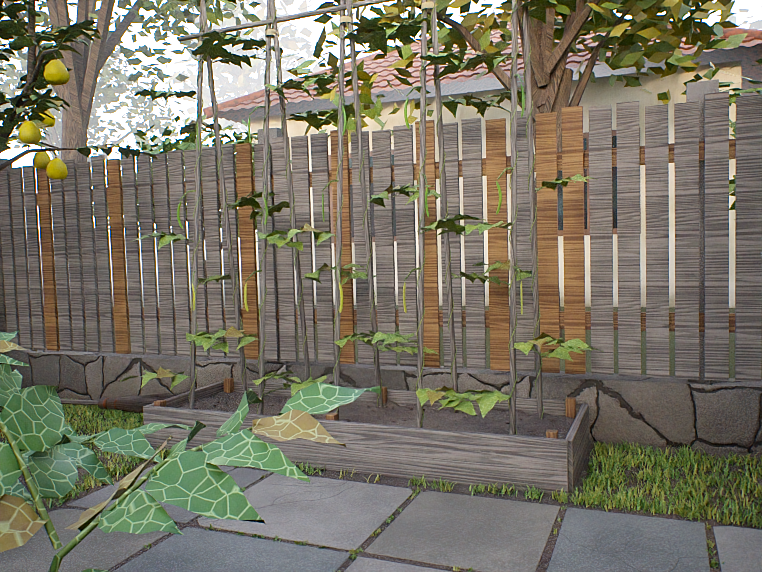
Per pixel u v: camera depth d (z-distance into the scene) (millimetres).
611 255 2942
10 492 595
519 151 3062
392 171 3325
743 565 1839
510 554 1947
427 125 3220
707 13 6089
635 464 2689
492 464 2469
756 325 2746
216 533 2151
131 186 3929
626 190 2900
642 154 2885
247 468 2784
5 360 936
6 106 13972
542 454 2397
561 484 2378
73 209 4112
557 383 3067
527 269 3085
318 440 472
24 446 467
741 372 2779
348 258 3427
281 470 454
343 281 3161
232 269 3352
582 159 2961
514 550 1971
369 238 3050
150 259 3912
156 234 3091
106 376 4100
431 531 2118
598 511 2234
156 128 14594
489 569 1861
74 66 8530
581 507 2277
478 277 2892
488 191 3129
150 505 444
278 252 3582
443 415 2986
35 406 498
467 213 3175
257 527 2185
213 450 479
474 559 1923
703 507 2203
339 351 2853
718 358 2808
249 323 3682
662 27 5850
